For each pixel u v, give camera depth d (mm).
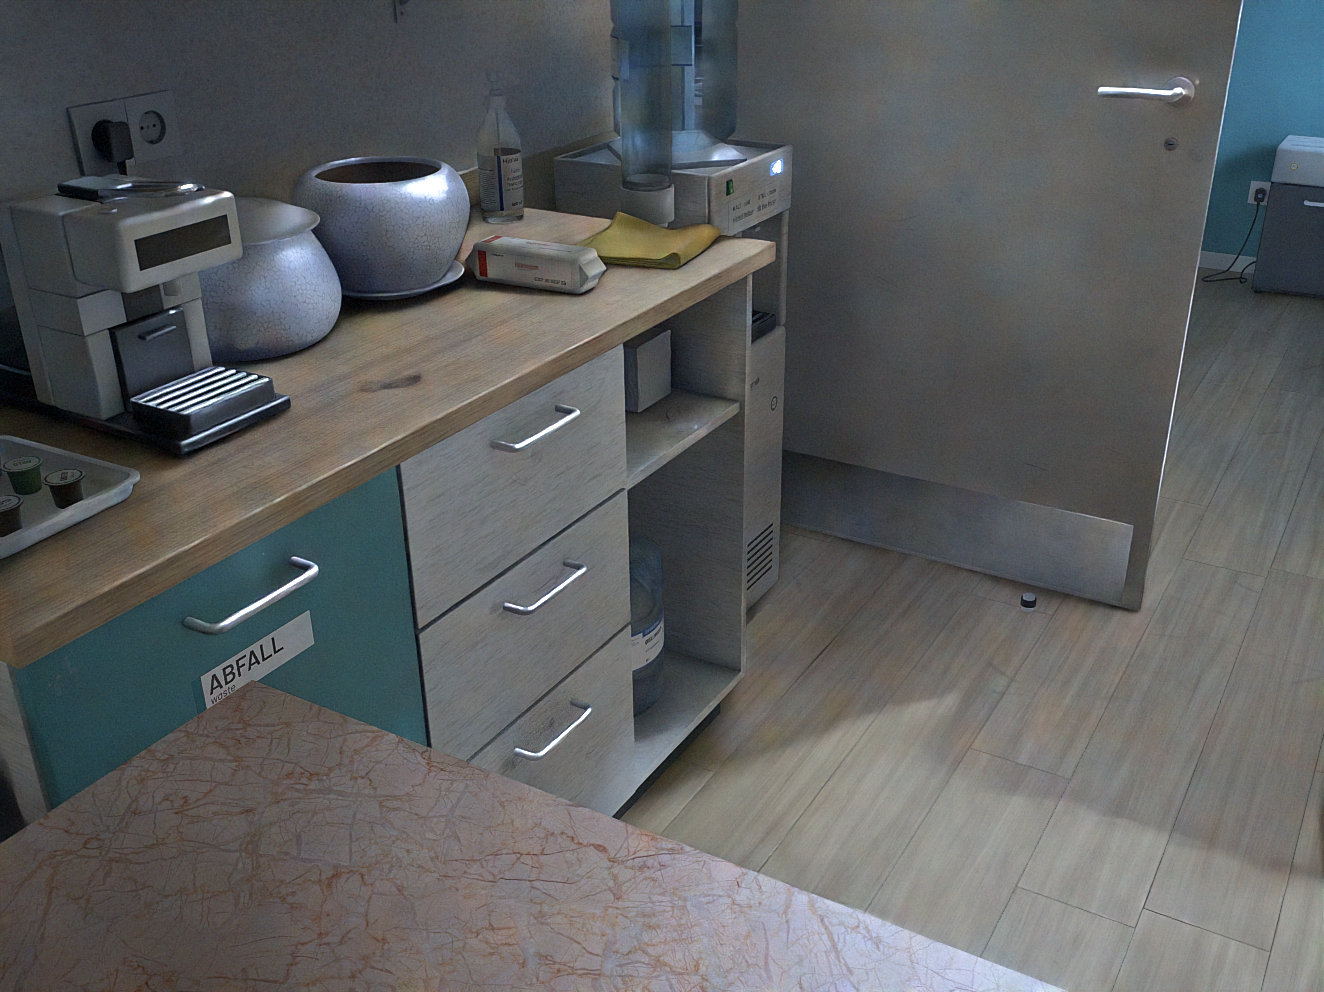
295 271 1550
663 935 788
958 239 2645
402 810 894
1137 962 1898
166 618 1167
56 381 1367
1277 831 2148
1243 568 2935
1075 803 2217
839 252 2789
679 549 2334
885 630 2717
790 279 2874
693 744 2375
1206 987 1855
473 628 1581
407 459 1382
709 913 804
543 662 1738
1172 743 2363
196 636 1202
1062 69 2418
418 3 2067
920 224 2673
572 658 1802
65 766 1107
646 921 798
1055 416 2685
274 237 1522
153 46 1674
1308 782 2260
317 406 1439
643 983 754
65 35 1567
